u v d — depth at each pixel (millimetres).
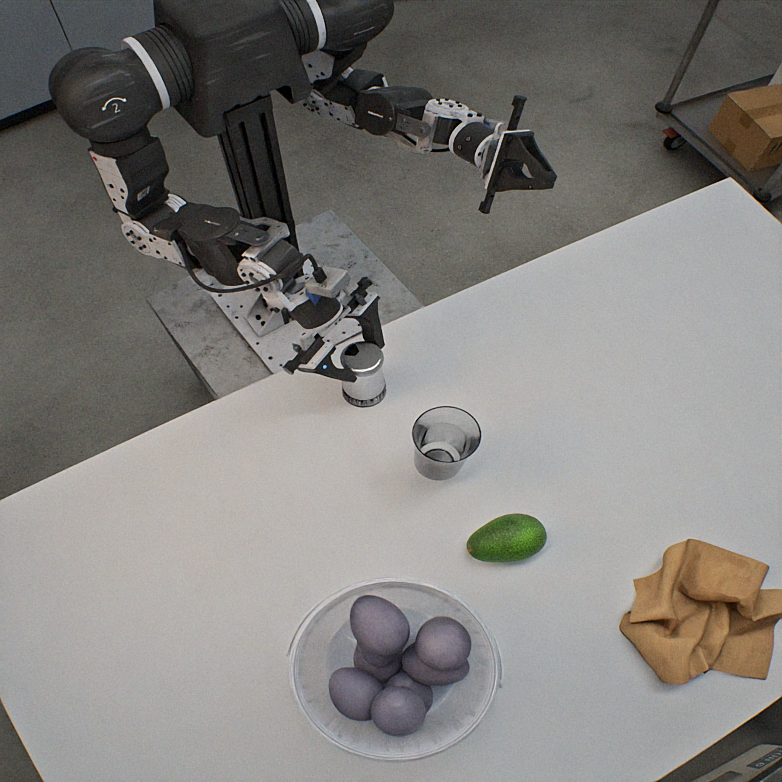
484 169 851
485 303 1066
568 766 799
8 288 1962
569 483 950
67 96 654
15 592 878
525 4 2534
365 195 2104
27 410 1802
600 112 2275
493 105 2277
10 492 1708
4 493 1707
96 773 787
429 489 945
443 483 949
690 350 1037
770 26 2547
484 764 801
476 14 2497
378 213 2075
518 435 978
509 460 963
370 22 763
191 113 765
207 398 1821
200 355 1349
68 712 817
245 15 663
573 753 805
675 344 1041
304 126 2227
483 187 2122
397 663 801
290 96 825
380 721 709
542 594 888
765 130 1848
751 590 807
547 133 2226
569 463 962
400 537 918
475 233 2047
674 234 1128
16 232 2048
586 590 890
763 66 2424
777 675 841
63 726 809
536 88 2318
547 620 874
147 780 786
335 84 967
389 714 701
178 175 2138
